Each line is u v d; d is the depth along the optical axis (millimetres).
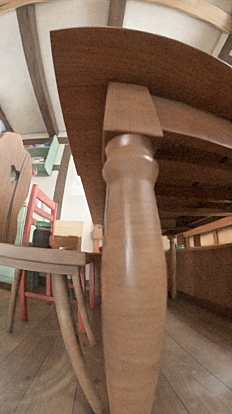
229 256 611
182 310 759
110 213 117
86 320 461
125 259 93
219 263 680
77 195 1782
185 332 481
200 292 796
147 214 107
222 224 1074
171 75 152
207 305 682
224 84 142
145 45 111
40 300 903
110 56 130
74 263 228
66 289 249
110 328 80
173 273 1085
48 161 1711
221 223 1088
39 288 1236
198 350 316
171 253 1148
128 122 131
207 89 162
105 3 412
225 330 386
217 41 617
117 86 162
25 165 542
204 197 434
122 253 95
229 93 154
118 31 92
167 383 185
